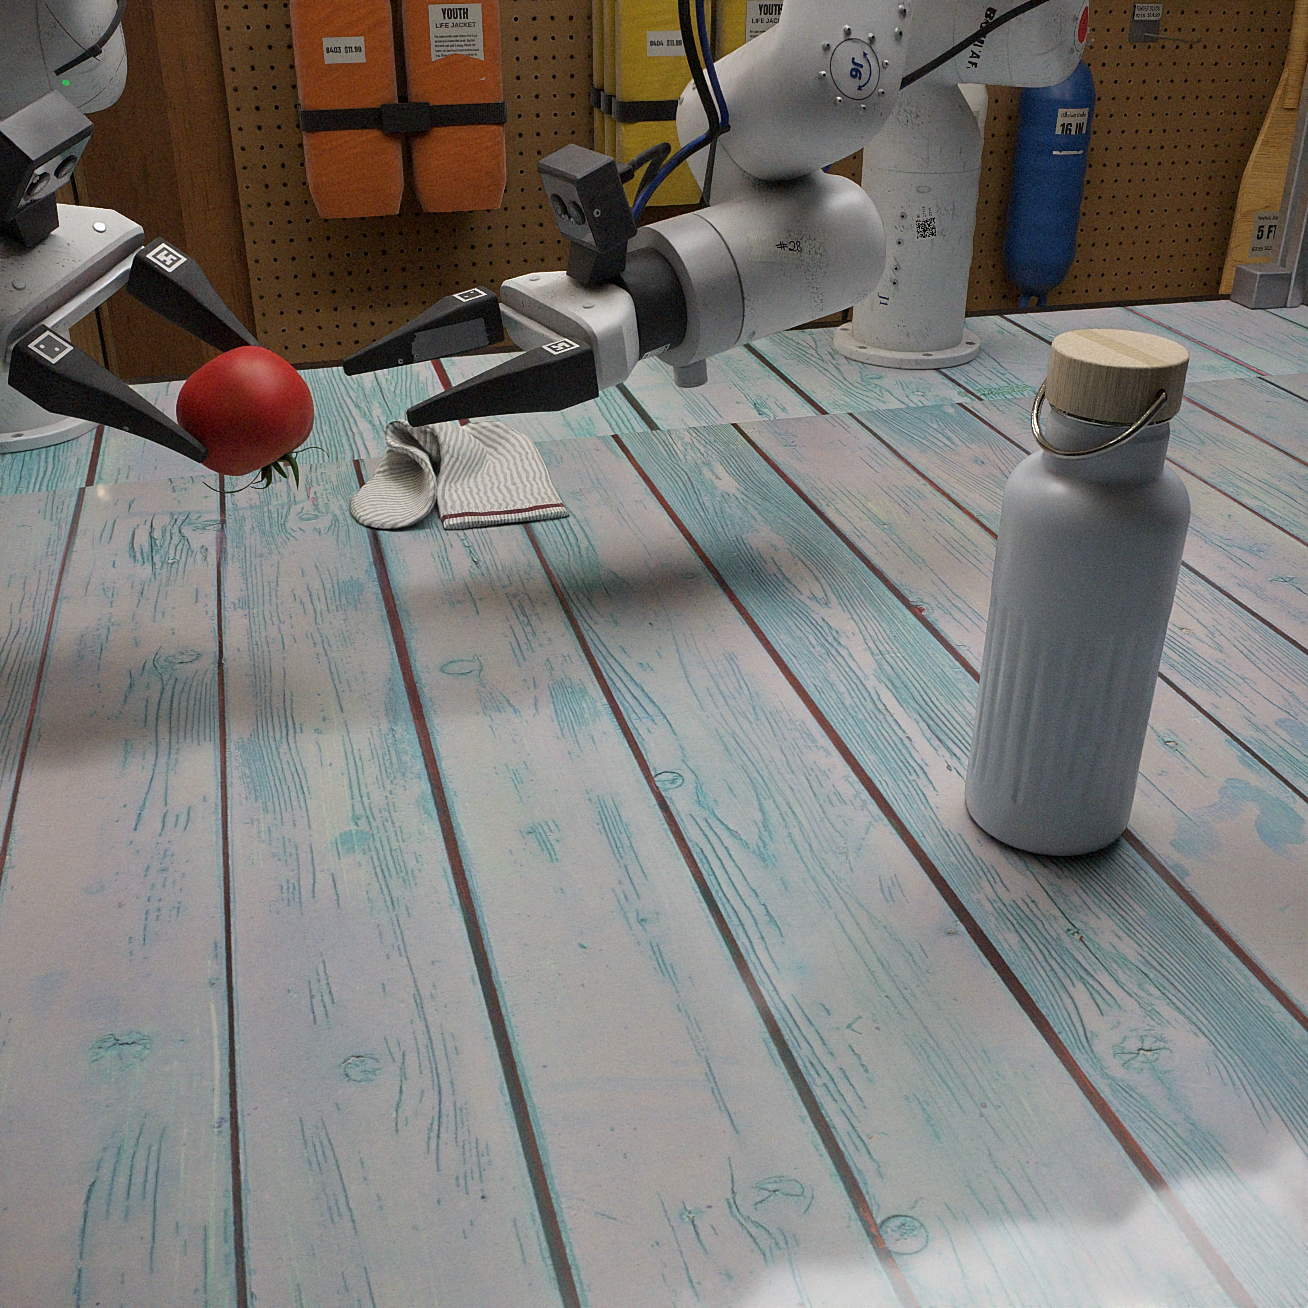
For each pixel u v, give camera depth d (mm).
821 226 740
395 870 571
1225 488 933
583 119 1974
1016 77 1044
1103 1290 399
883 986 512
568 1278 403
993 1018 497
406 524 864
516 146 1967
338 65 1706
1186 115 2209
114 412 619
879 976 516
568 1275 404
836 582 805
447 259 2017
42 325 611
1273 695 695
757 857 579
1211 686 702
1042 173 2073
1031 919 545
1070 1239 414
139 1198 426
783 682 705
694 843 587
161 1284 399
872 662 723
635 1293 399
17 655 727
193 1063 476
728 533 864
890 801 614
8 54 879
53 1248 409
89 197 1875
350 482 936
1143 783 627
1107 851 583
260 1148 444
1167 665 721
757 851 583
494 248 2028
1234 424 1044
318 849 583
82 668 715
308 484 933
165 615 767
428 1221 420
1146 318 1302
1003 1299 397
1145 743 656
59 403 615
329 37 1689
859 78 686
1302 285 1333
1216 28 2152
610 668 717
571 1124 454
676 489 926
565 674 711
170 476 948
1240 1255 409
